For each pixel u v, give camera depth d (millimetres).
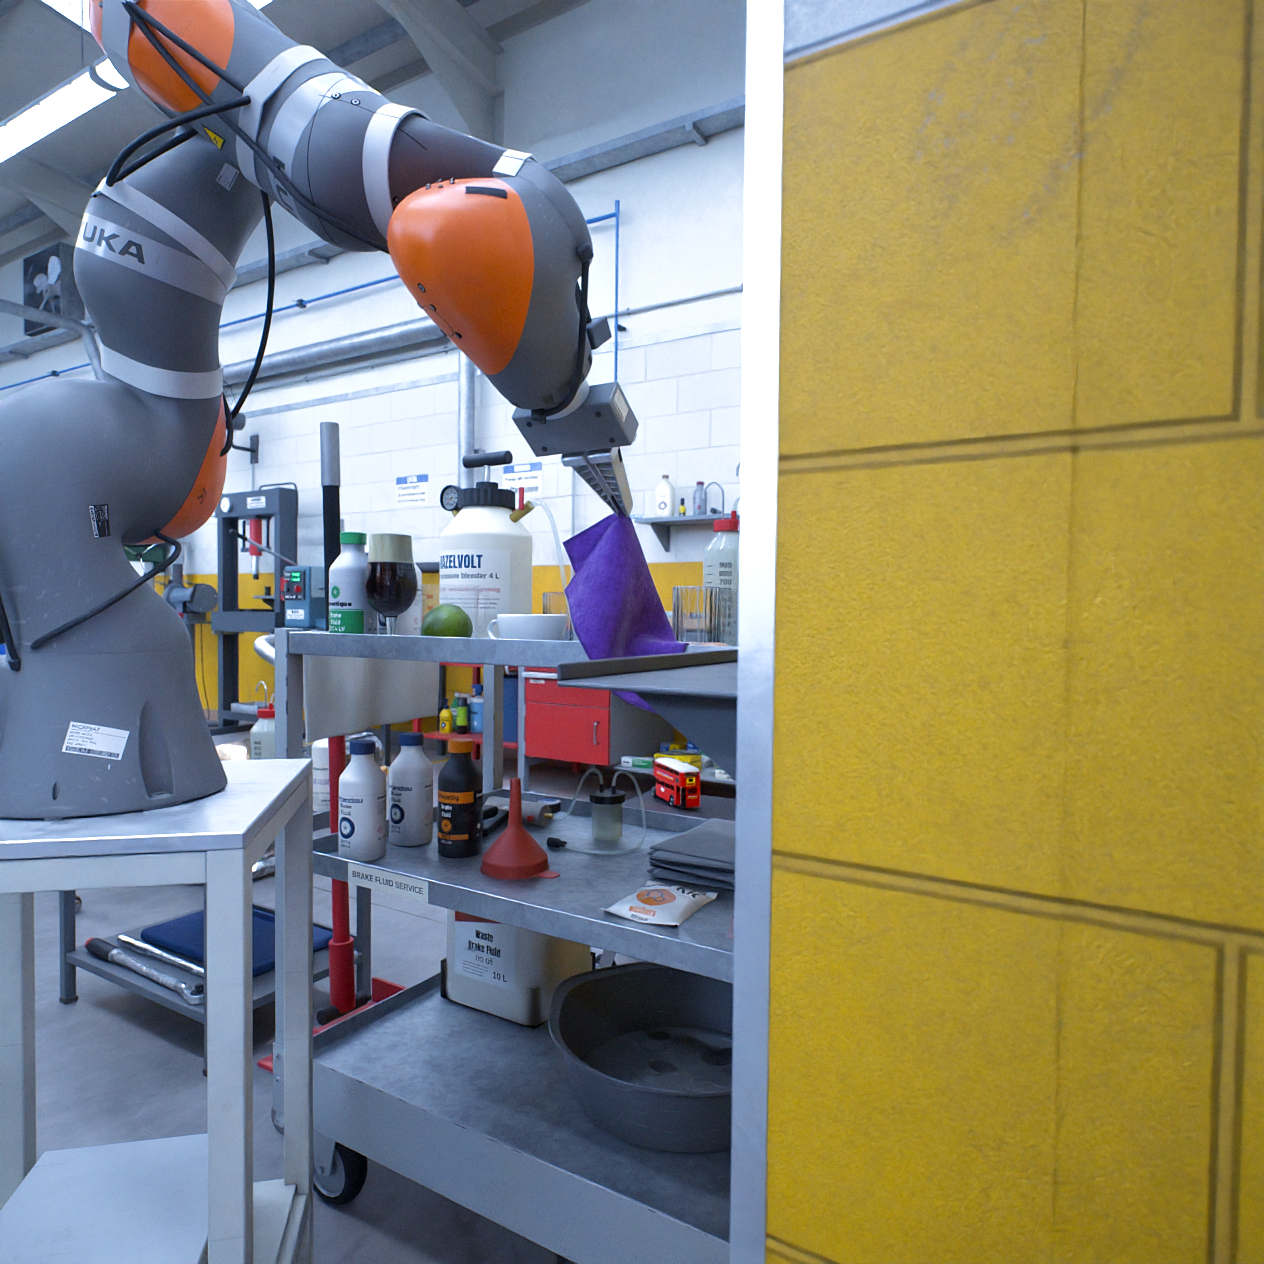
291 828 1110
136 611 860
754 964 432
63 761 811
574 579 973
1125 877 346
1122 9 341
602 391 814
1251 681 323
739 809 435
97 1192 961
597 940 988
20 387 8401
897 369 390
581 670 565
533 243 675
